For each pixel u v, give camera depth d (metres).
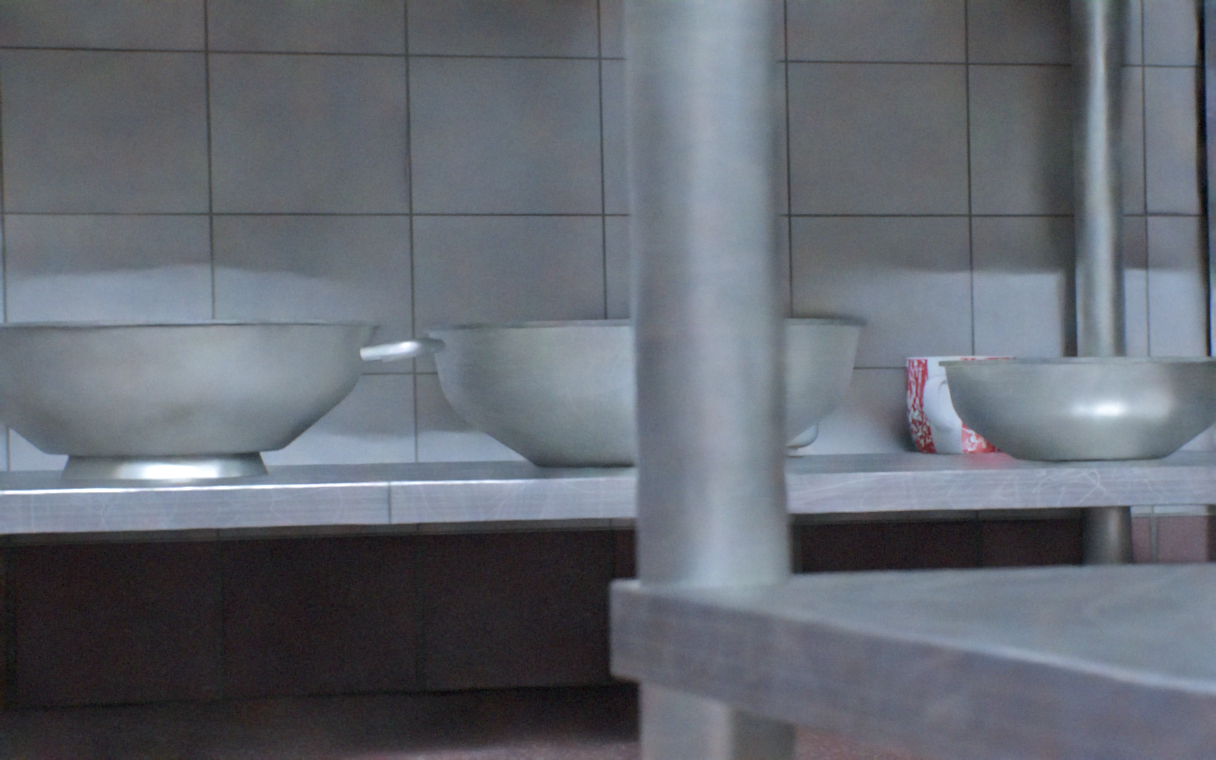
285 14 2.540
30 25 2.487
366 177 2.556
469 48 2.580
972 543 2.692
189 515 1.880
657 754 0.818
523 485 1.934
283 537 2.535
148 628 2.506
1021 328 2.706
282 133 2.538
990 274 2.699
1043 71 2.714
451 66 2.576
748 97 0.814
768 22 0.821
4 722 2.380
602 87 2.610
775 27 0.824
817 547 2.655
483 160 2.582
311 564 2.541
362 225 2.555
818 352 2.203
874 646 0.667
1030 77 2.711
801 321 2.179
